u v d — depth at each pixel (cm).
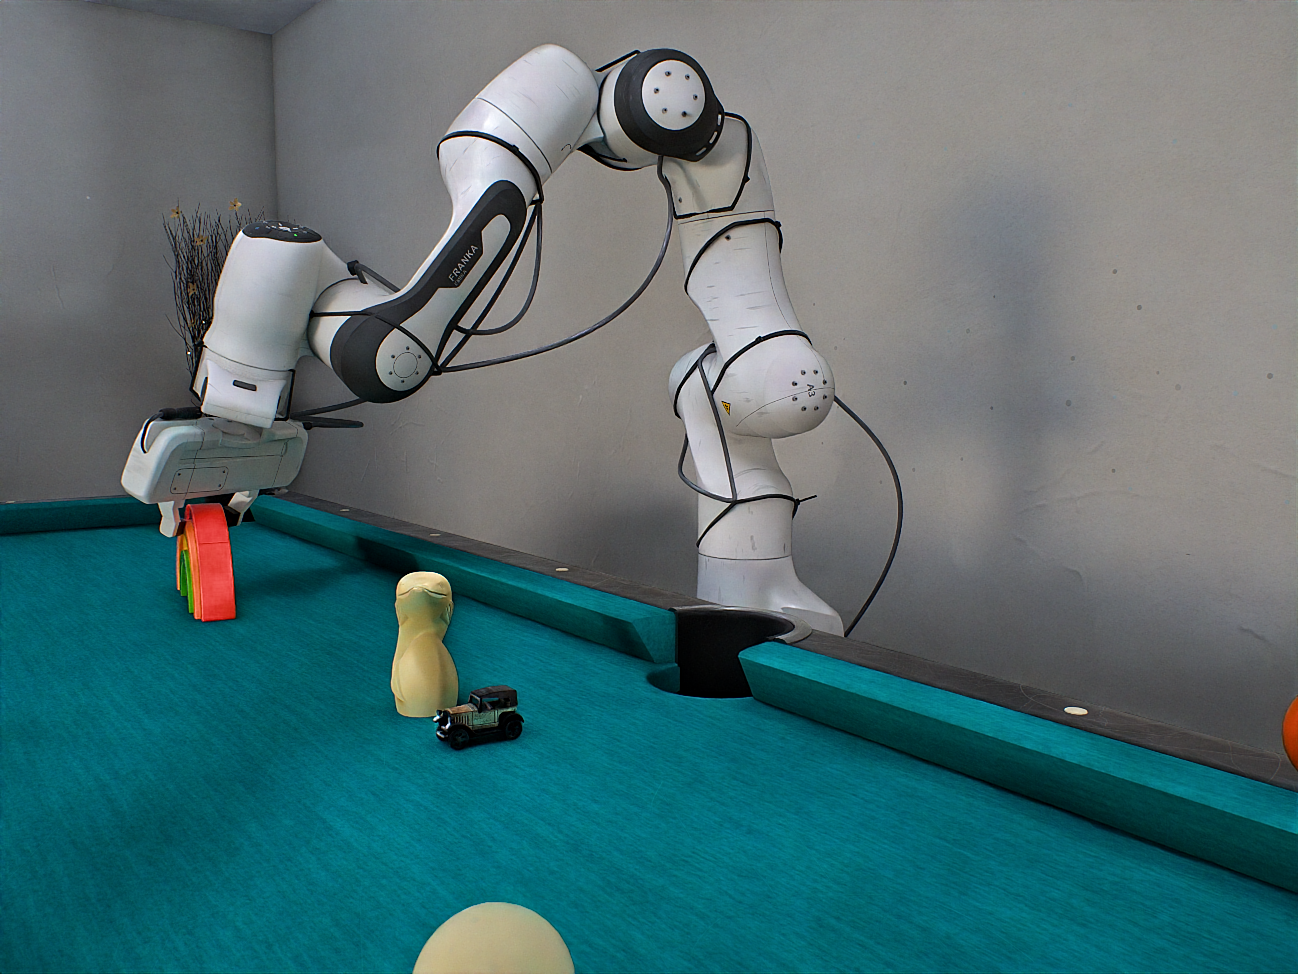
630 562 287.0
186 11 447.1
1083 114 180.0
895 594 216.6
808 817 62.7
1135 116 173.1
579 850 58.3
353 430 429.3
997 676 198.8
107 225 446.1
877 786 67.4
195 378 110.9
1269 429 159.8
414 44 369.5
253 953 48.1
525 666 93.9
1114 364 177.9
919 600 211.9
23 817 62.5
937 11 201.6
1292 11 154.7
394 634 104.9
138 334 455.6
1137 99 172.8
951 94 200.1
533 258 317.1
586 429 300.1
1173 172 168.9
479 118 116.7
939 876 55.6
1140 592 176.5
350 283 114.5
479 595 118.5
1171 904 53.0
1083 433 182.8
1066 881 55.2
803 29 228.3
